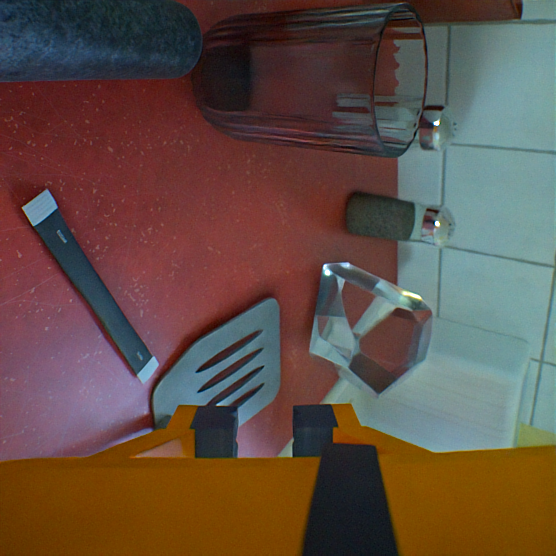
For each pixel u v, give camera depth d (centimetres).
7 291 17.7
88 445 21.6
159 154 23.1
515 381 43.4
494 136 43.8
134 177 22.0
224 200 27.4
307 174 34.8
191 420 10.7
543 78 40.2
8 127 17.0
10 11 12.7
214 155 26.3
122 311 22.4
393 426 52.4
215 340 27.4
